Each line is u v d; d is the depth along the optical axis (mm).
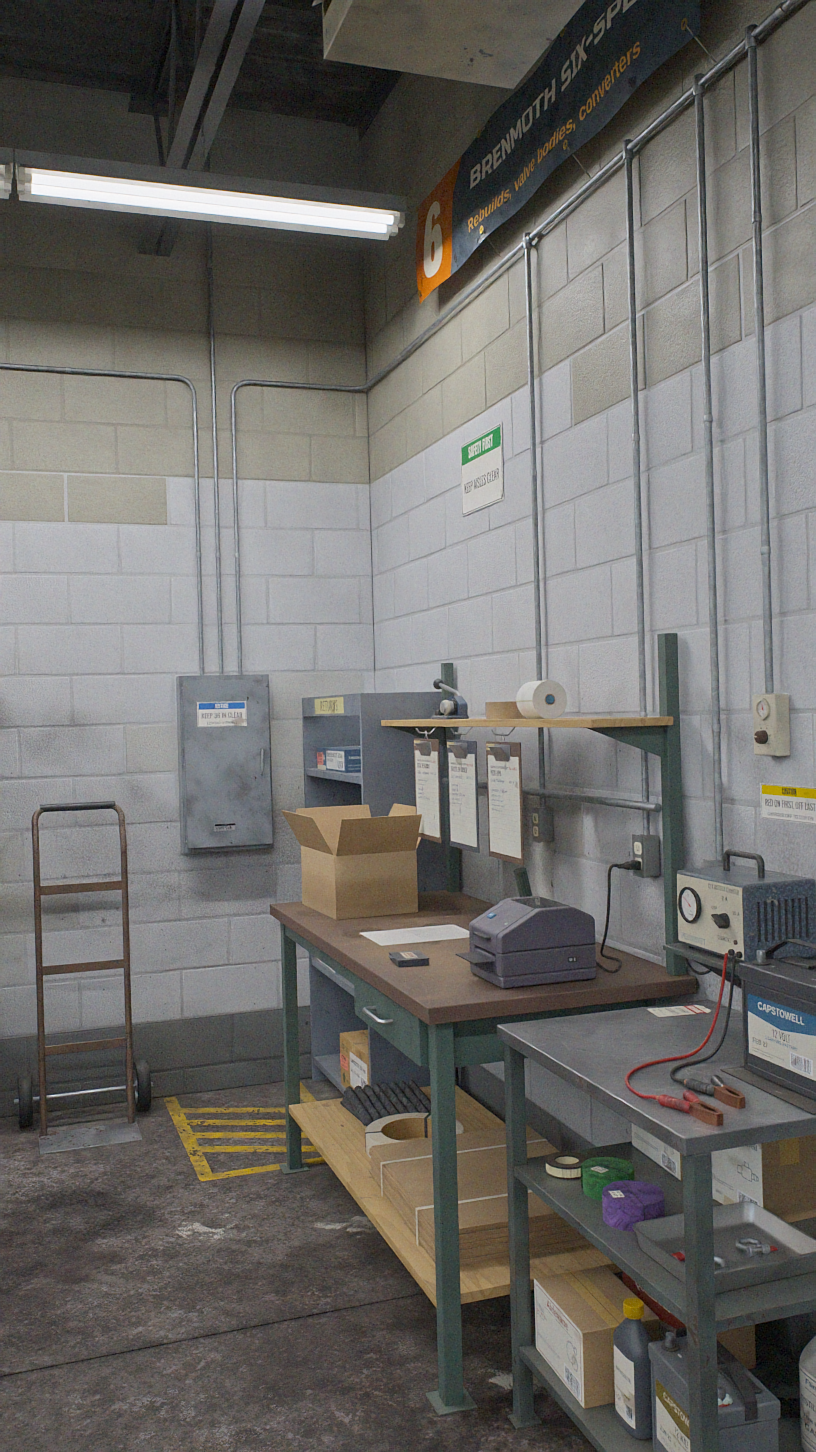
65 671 4761
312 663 5094
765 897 2327
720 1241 2184
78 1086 4765
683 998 2903
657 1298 2017
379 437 5040
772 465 2519
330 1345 2920
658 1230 2193
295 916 3830
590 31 3030
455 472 4229
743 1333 2457
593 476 3266
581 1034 2504
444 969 2985
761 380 2503
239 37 3337
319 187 3819
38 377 4736
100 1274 3327
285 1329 3002
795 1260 2037
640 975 2860
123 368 4844
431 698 4331
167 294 4905
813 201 2377
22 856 4705
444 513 4345
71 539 4772
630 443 3073
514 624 3785
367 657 5174
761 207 2531
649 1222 2189
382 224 3973
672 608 2904
